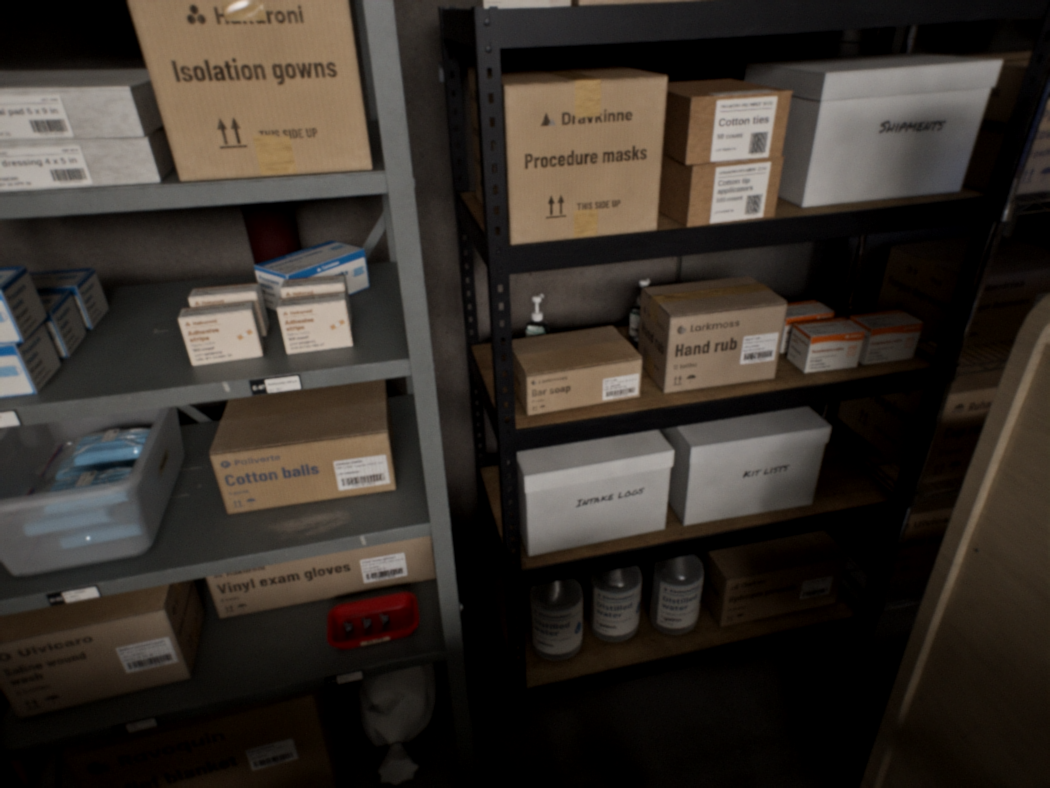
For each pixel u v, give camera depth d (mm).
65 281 1260
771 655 2199
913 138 1461
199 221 1735
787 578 2074
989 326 1812
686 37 1197
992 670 1173
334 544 1291
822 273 2068
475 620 2348
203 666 1481
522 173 1247
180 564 1243
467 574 2518
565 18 1137
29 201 912
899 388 1714
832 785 1844
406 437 1586
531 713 2039
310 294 1224
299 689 1447
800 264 2216
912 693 1368
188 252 1764
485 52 1130
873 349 1720
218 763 1594
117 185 938
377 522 1326
